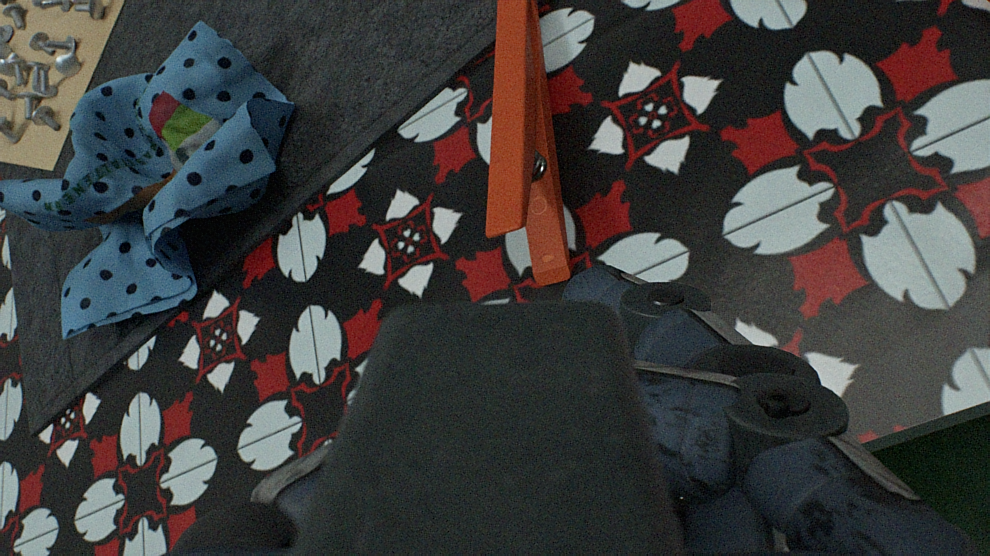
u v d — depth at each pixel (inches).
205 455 14.82
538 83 12.90
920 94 10.31
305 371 14.20
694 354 4.51
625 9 13.13
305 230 15.33
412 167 14.43
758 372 4.11
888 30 10.78
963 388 9.05
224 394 15.06
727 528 3.07
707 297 5.18
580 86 13.10
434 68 14.70
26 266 19.83
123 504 15.54
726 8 12.17
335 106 15.76
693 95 11.99
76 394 17.14
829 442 3.03
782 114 11.19
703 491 3.29
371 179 14.86
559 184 12.56
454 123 14.25
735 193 11.18
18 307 19.42
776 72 11.43
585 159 12.61
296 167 15.78
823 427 3.10
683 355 4.54
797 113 11.08
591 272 5.74
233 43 18.24
